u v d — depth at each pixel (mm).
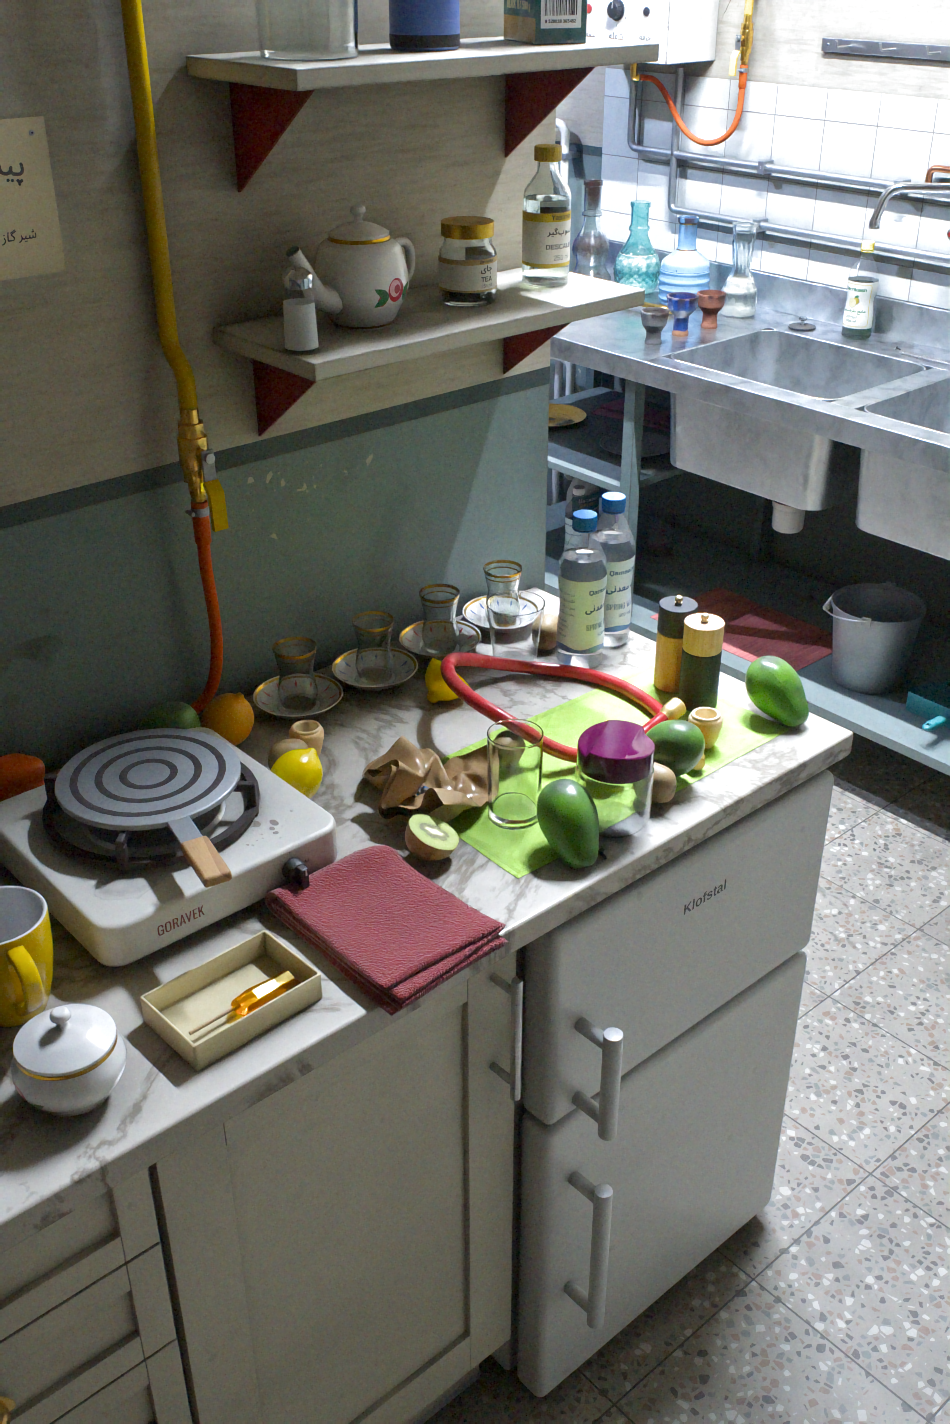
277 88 1322
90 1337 1255
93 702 1639
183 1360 1369
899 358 3202
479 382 1863
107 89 1378
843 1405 1872
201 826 1419
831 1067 2426
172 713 1599
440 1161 1536
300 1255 1425
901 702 3163
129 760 1448
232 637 1742
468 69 1419
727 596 3659
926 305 3278
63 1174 1105
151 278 1485
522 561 2056
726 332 3404
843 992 2597
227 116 1474
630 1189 1773
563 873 1458
